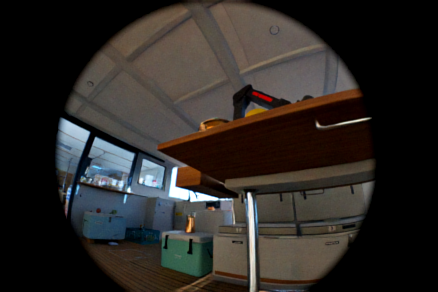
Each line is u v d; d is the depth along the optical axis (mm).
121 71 1491
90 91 1711
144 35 1145
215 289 927
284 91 1754
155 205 3100
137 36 1144
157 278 1046
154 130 2655
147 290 810
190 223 1523
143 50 1269
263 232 1058
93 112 2124
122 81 1623
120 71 1476
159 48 1282
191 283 1013
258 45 1249
